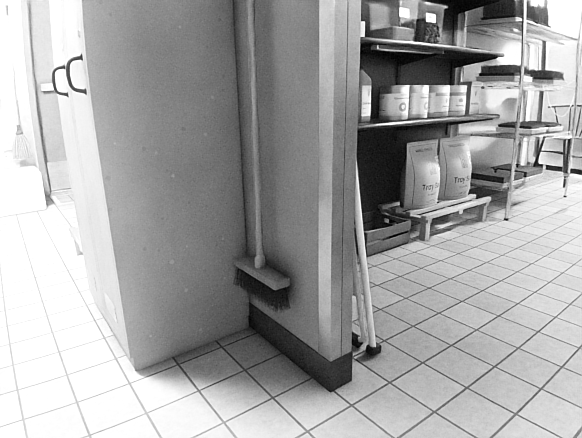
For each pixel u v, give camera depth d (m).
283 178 1.200
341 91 0.979
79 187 1.472
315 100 1.024
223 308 1.463
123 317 1.257
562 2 3.970
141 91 1.141
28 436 1.026
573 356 1.298
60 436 1.038
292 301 1.286
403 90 2.166
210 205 1.341
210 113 1.272
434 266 2.067
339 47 0.946
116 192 1.162
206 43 1.217
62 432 1.053
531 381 1.203
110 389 1.234
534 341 1.407
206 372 1.306
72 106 1.308
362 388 1.217
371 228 2.590
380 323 1.561
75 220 3.041
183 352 1.409
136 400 1.188
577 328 1.459
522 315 1.582
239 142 1.353
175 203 1.270
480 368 1.285
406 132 2.674
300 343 1.286
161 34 1.138
